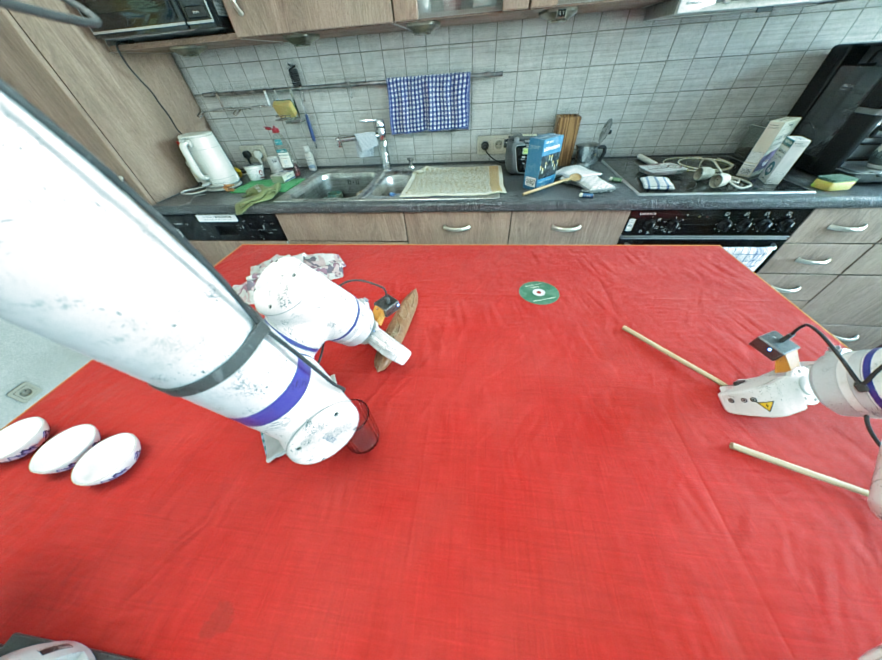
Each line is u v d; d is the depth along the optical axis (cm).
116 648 35.5
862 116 92.3
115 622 37.2
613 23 107.8
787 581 36.4
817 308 122.4
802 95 110.1
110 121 110.8
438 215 113.6
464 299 83.2
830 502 42.2
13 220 13.1
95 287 15.9
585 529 41.6
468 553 40.3
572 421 53.8
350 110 138.2
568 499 44.5
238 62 130.4
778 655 32.1
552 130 133.9
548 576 38.1
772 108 119.2
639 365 62.3
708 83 116.2
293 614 36.8
